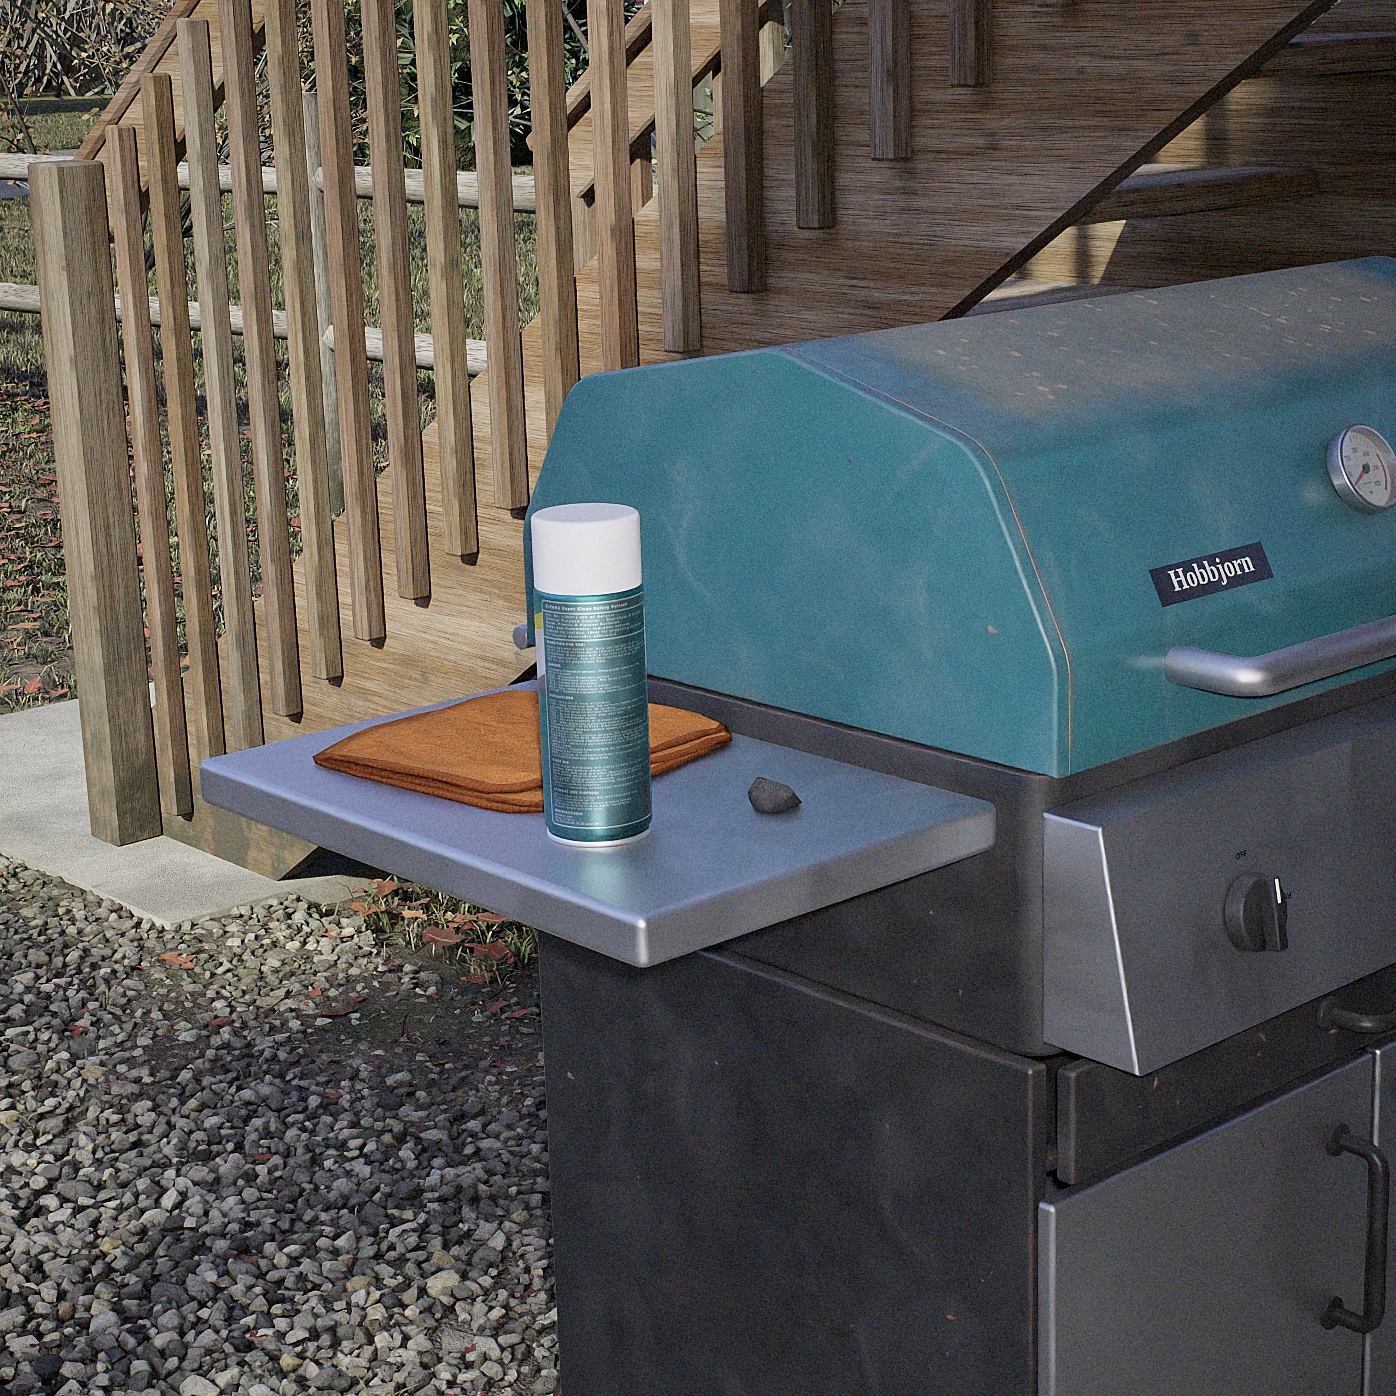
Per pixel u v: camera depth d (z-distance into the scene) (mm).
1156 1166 1650
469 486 3529
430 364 6808
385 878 4224
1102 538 1562
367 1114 3279
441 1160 3134
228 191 7394
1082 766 1538
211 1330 2751
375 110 3481
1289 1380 1797
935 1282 1676
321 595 3824
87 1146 3207
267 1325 2762
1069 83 2648
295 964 3800
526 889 1438
